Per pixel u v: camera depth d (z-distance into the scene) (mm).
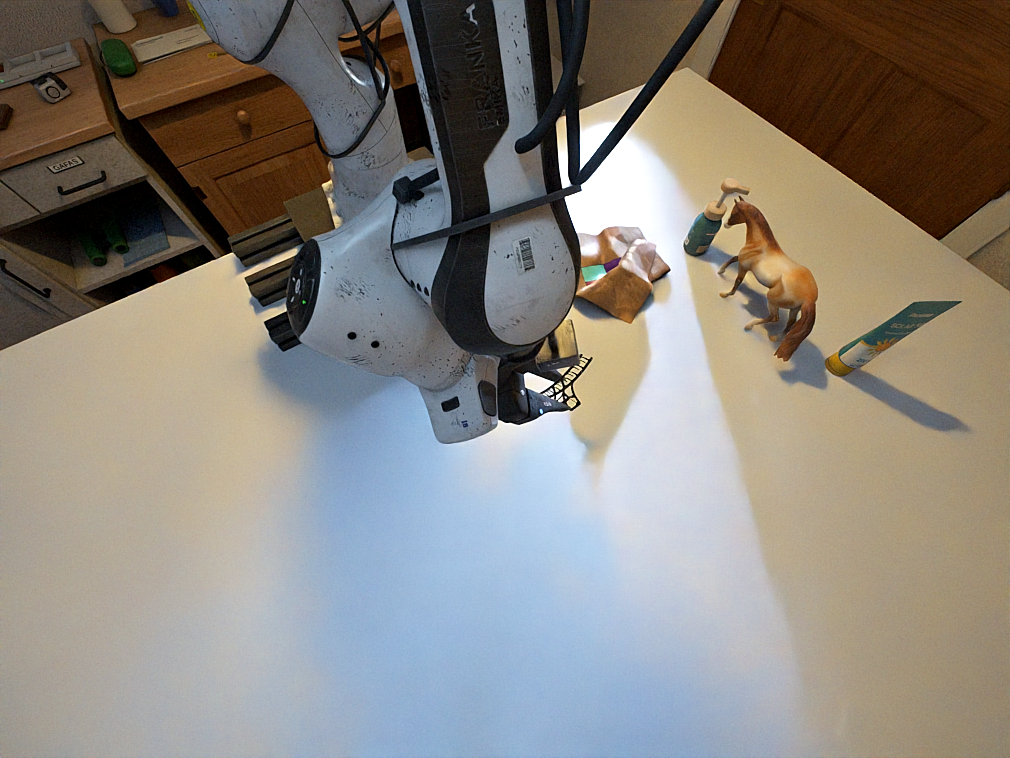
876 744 440
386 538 536
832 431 596
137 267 1356
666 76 181
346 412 613
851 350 590
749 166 847
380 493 561
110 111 1121
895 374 636
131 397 625
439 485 565
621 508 551
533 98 190
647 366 644
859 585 508
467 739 445
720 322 679
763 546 529
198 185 1263
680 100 947
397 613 498
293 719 453
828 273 723
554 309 246
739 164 849
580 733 447
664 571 517
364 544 533
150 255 1369
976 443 586
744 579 512
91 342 669
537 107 193
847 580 511
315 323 272
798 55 1171
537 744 443
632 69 1666
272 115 1224
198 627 492
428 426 603
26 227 1225
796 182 825
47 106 1046
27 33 1147
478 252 213
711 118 917
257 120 1214
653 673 470
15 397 626
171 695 463
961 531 534
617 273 653
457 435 368
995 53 864
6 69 1072
